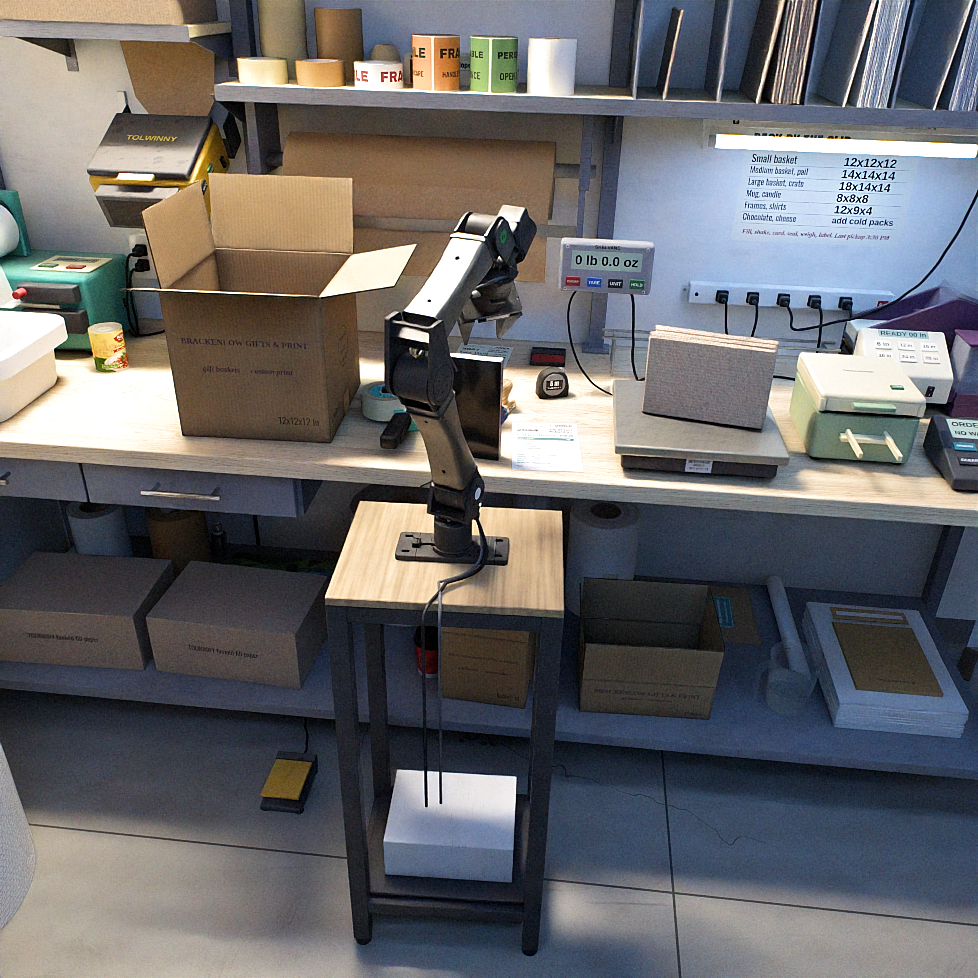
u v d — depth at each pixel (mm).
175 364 1772
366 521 1605
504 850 1758
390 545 1539
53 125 2248
